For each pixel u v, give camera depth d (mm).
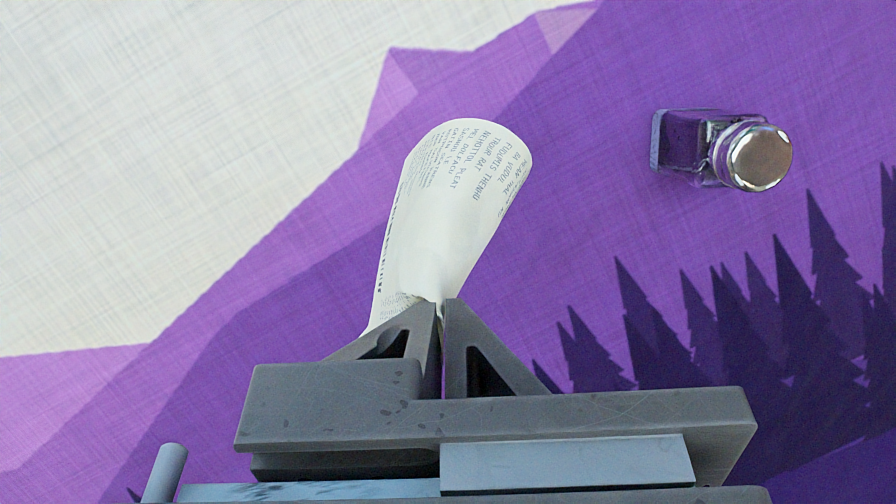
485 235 168
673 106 400
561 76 389
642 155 409
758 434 490
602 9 378
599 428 93
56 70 367
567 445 94
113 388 438
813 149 416
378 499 88
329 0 365
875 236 440
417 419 97
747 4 382
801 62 396
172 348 431
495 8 373
